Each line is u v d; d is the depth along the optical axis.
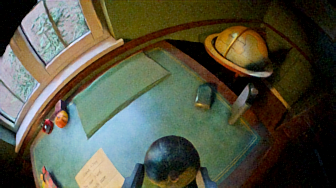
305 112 0.836
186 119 0.430
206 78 0.504
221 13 0.646
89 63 0.423
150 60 0.528
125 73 0.494
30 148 0.327
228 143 0.406
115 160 0.368
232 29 0.517
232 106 0.450
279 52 1.118
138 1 0.320
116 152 0.378
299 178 1.171
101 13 0.314
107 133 0.399
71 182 0.319
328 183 1.014
